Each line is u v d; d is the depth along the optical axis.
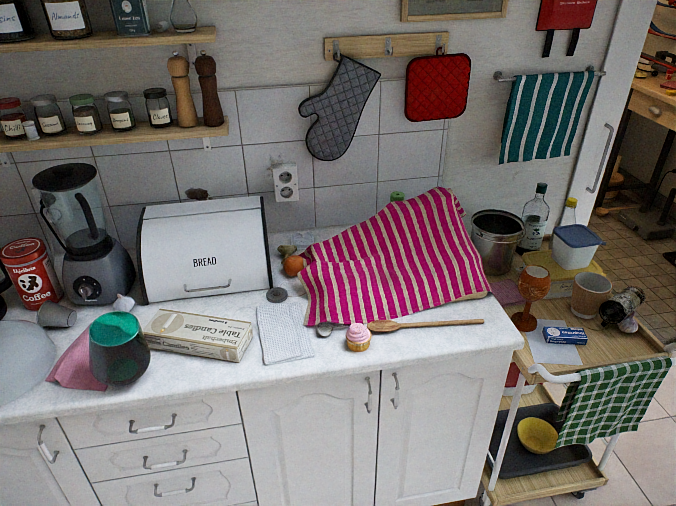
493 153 1.627
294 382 1.187
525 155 1.577
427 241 1.378
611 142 1.732
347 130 1.446
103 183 1.443
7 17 1.100
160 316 1.223
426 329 1.243
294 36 1.323
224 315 1.297
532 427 1.805
